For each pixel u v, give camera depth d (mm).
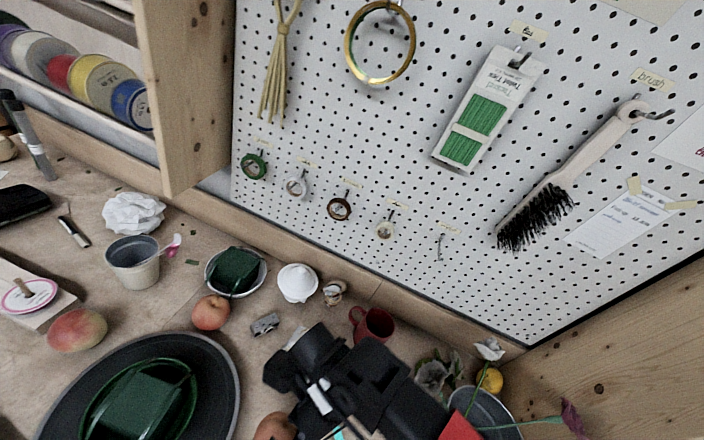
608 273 509
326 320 737
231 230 834
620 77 357
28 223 691
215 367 547
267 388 582
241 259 700
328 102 503
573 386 552
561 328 662
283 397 579
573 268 526
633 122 356
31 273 584
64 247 674
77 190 807
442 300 691
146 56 384
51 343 489
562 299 573
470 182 499
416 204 561
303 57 473
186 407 485
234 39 531
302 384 390
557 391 580
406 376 291
